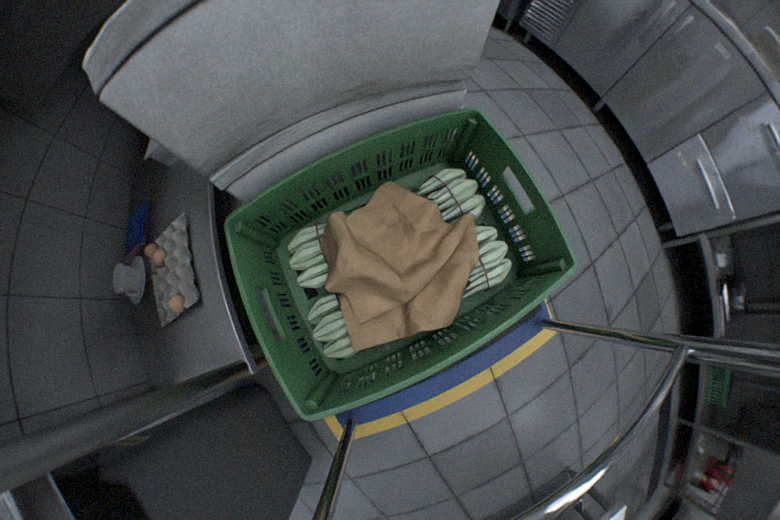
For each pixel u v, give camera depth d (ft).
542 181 2.093
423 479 1.598
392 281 0.946
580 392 1.710
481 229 1.238
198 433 0.721
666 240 2.018
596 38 1.244
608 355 1.765
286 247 1.366
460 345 0.831
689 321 1.737
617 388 1.672
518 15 2.166
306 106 0.673
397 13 0.382
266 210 0.990
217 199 2.069
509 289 1.215
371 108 0.846
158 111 0.300
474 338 0.820
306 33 0.367
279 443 1.376
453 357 0.774
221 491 0.557
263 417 1.426
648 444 1.358
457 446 1.671
